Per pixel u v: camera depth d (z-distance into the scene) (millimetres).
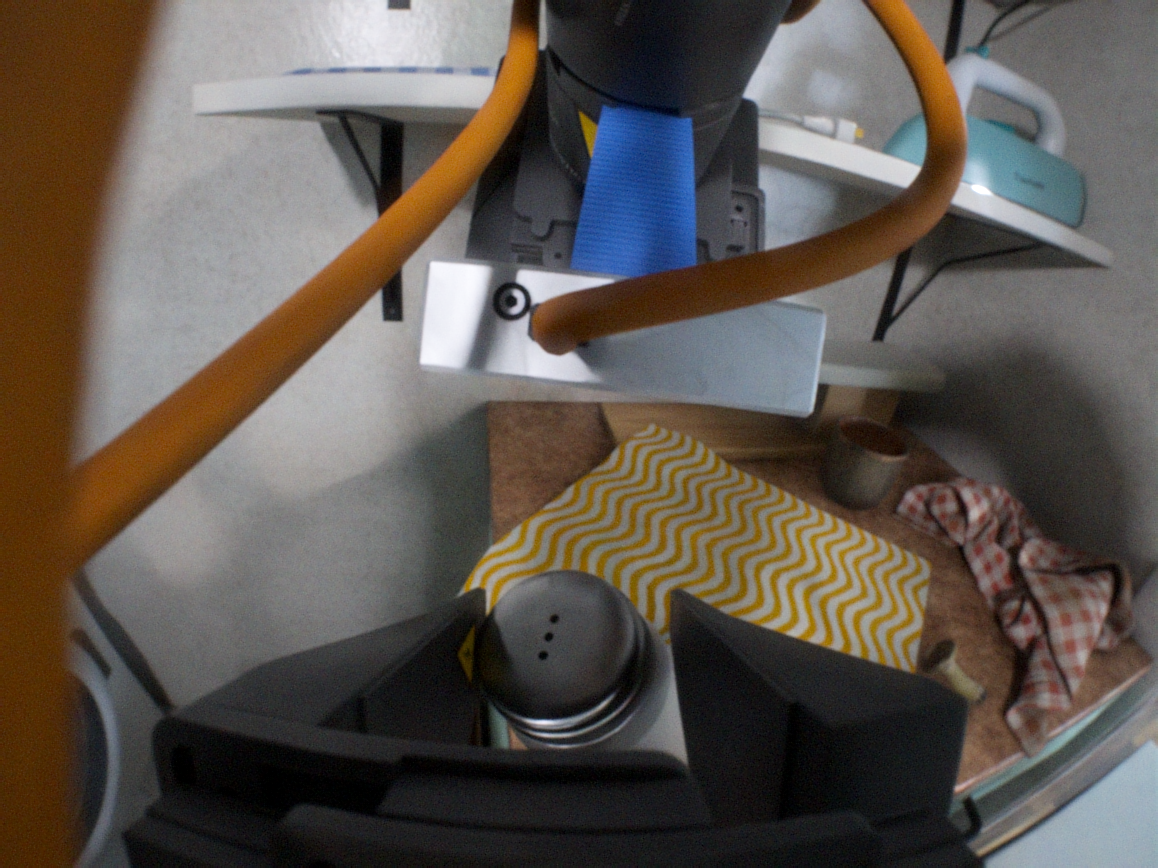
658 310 60
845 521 484
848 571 416
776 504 494
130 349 519
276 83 227
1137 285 352
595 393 659
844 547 446
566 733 94
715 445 567
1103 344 398
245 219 479
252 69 404
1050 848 190
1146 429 349
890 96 509
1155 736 928
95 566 672
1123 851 172
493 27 430
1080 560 347
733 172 189
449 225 526
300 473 648
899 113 521
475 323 107
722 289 59
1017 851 194
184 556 688
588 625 103
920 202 58
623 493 489
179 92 396
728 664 78
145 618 746
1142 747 234
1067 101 393
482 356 108
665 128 112
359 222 507
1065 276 440
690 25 80
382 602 794
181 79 390
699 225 163
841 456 482
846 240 58
